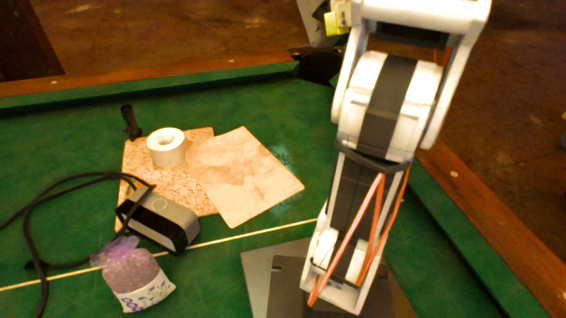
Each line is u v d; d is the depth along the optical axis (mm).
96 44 2947
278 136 770
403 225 584
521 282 465
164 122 812
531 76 2508
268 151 728
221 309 476
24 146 745
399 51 2832
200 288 499
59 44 2949
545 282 462
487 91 2347
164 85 869
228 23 3314
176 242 501
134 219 515
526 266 481
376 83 219
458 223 539
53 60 2057
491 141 1934
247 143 749
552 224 1496
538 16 3457
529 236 519
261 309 460
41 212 606
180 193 635
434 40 223
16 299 486
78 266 526
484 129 2019
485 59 2719
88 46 2916
